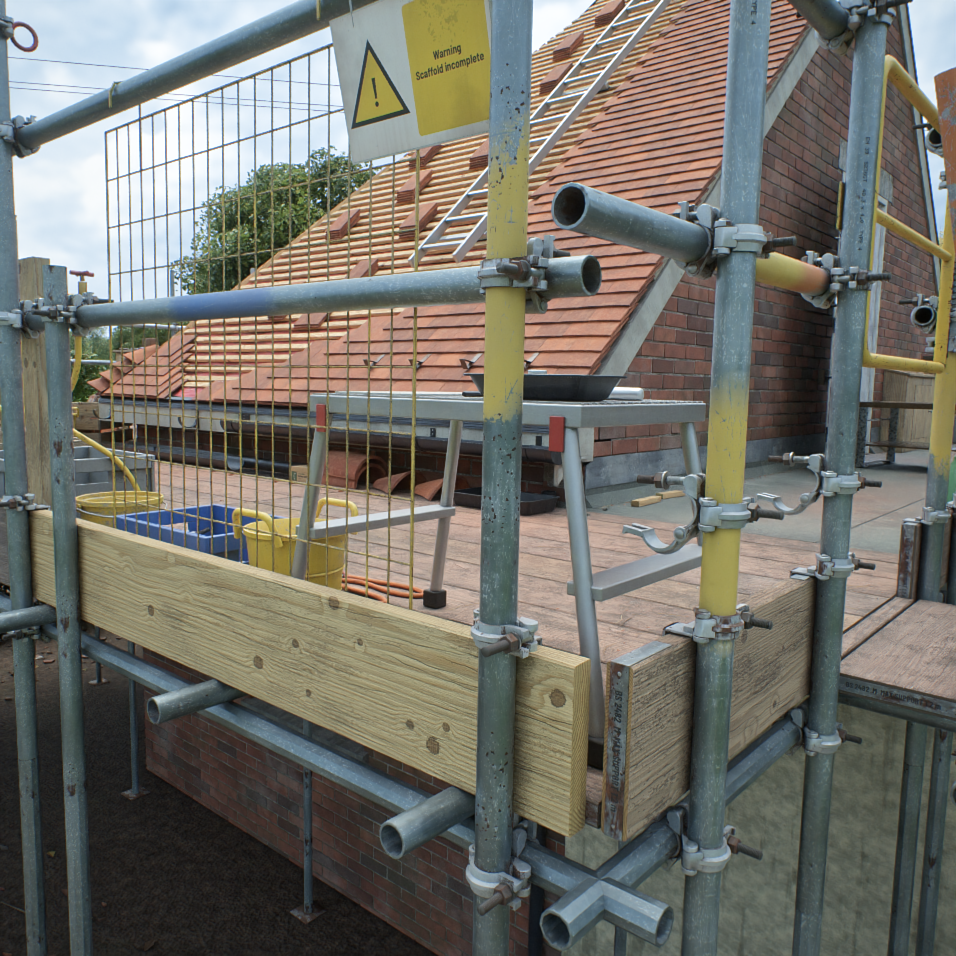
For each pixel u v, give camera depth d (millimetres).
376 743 1248
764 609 1305
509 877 1040
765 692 1342
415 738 1191
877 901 2808
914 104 1619
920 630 1807
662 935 988
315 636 1327
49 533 1976
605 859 3531
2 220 1927
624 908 989
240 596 1459
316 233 6350
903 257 7045
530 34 945
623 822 1017
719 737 1098
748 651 1269
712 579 1078
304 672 1353
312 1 1225
